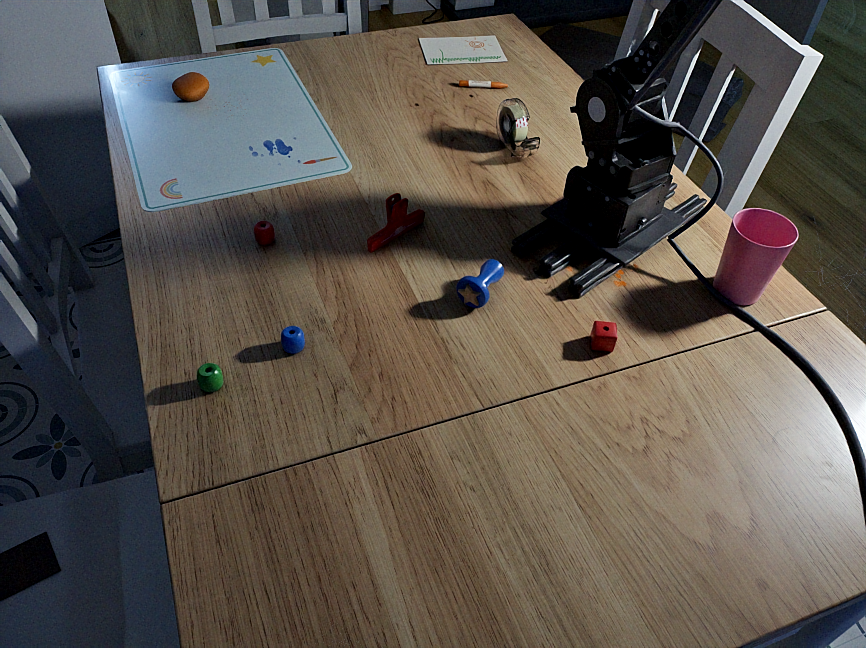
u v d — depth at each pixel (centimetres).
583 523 68.0
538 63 132.4
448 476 71.0
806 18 292.0
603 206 90.6
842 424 77.3
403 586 63.2
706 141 255.8
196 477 69.9
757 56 109.2
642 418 76.9
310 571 63.8
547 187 105.5
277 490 69.3
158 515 99.1
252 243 94.3
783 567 65.7
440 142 112.8
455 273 91.8
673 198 104.8
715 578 64.7
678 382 80.5
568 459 72.9
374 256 93.4
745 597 63.6
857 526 68.9
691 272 93.6
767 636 61.6
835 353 84.5
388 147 111.3
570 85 127.1
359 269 91.6
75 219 199.9
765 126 107.8
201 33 175.3
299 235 95.8
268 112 116.7
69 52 174.0
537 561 65.2
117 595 91.2
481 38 138.4
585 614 62.1
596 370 81.3
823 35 323.5
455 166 108.4
